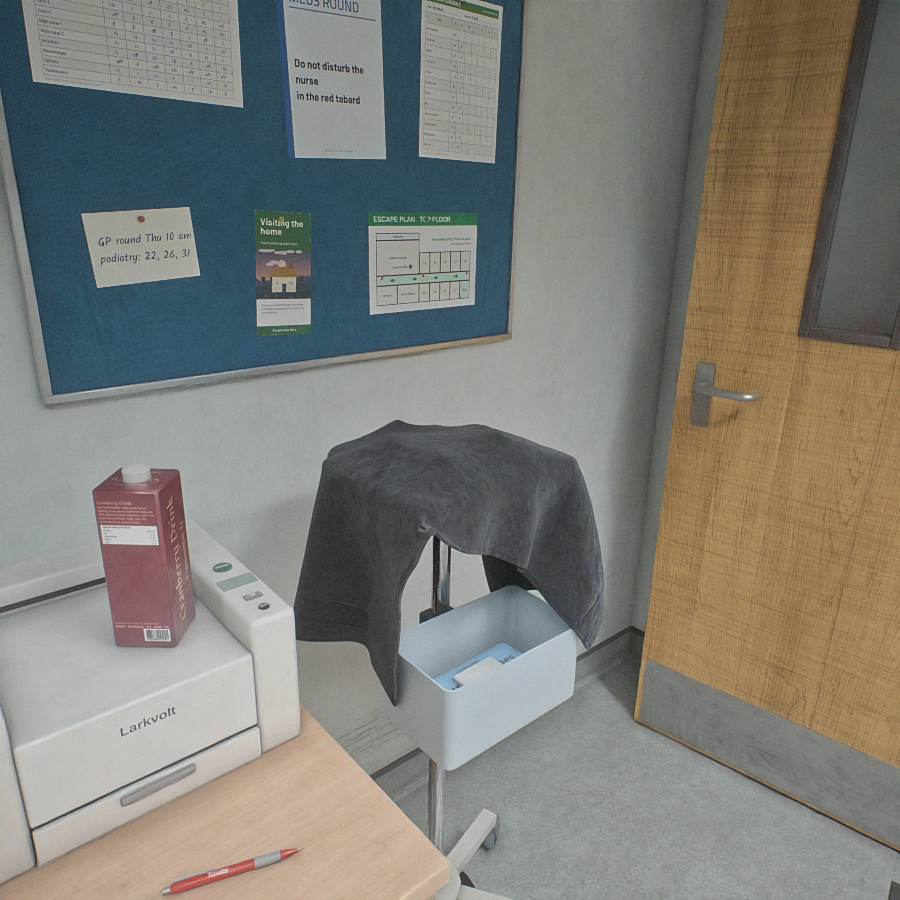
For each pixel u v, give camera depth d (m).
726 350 1.613
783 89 1.419
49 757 0.706
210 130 1.055
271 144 1.119
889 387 1.426
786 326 1.520
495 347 1.571
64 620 0.887
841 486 1.527
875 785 1.634
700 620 1.820
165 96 1.004
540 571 1.129
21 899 0.699
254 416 1.238
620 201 1.711
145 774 0.781
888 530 1.489
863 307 1.592
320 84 1.143
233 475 1.242
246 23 1.048
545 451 1.079
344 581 1.094
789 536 1.623
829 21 1.345
